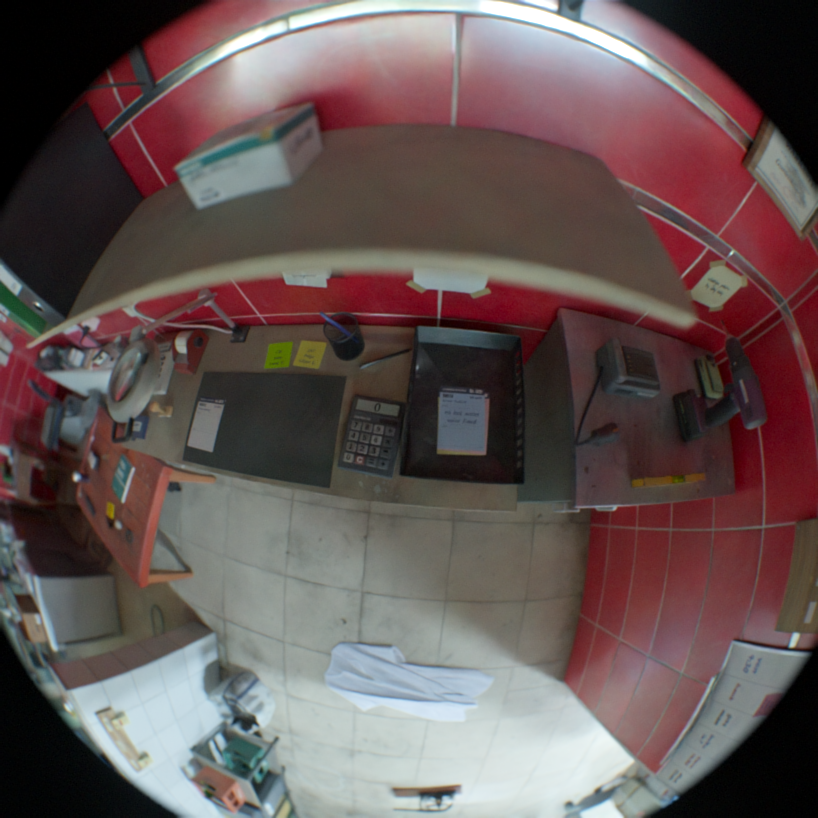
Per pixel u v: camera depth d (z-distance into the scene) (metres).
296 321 0.731
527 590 1.167
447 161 0.195
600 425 0.482
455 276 0.530
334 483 0.612
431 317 0.681
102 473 0.943
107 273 0.192
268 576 1.207
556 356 0.596
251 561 1.228
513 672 1.027
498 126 0.227
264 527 1.282
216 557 1.226
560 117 0.188
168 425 0.662
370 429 0.621
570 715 0.873
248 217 0.180
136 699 0.324
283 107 0.195
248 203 0.189
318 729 0.903
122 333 0.746
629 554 0.878
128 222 0.237
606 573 0.997
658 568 0.685
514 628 1.109
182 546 1.235
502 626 1.117
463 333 0.653
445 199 0.173
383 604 1.172
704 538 0.511
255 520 1.292
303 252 0.159
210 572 1.198
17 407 0.743
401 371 0.685
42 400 1.132
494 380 0.669
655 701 0.363
